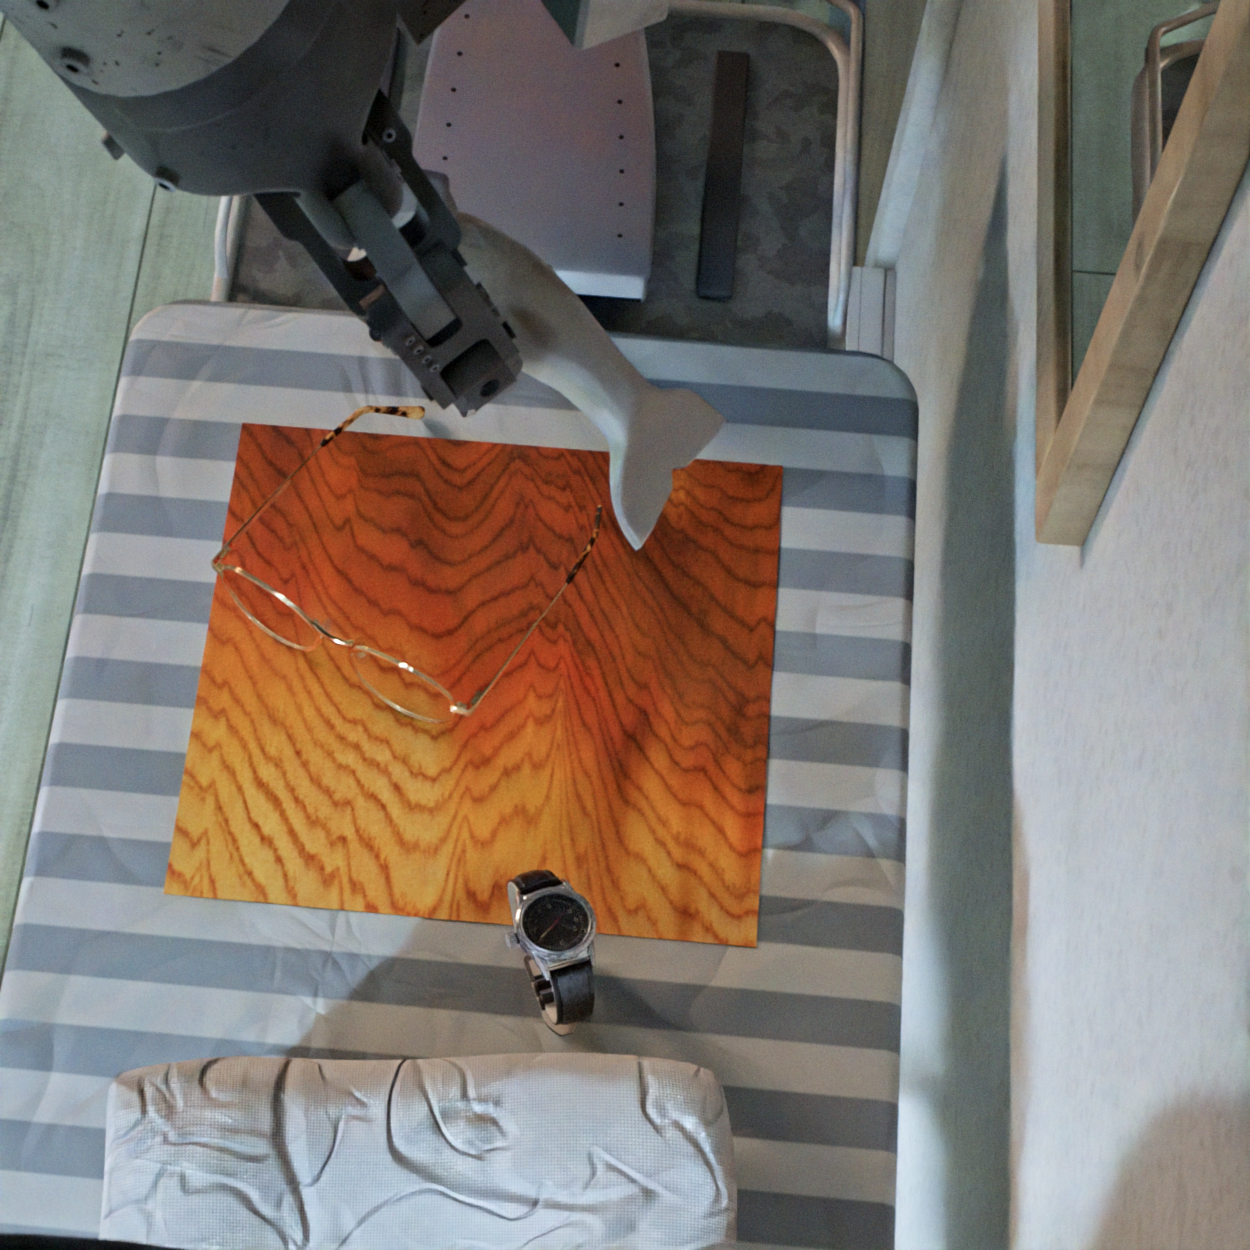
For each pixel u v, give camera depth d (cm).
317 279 109.5
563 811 97.0
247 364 106.3
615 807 97.0
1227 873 67.2
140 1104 84.1
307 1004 93.7
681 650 100.0
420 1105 84.6
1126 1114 76.0
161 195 225.1
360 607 101.0
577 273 106.1
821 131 112.8
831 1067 92.4
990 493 112.8
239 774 97.8
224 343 106.8
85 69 46.6
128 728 98.8
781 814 96.9
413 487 103.4
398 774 97.8
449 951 94.6
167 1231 82.7
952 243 133.3
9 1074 92.7
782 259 109.7
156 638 100.6
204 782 97.7
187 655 100.2
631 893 95.5
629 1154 83.6
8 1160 91.2
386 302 52.3
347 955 94.6
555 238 102.9
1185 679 73.8
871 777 97.5
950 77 140.7
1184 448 76.7
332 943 94.8
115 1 44.7
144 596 101.4
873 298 157.0
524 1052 92.8
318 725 98.7
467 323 54.2
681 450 65.3
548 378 63.0
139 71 46.9
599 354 62.6
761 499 103.0
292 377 106.0
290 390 105.7
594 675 99.5
